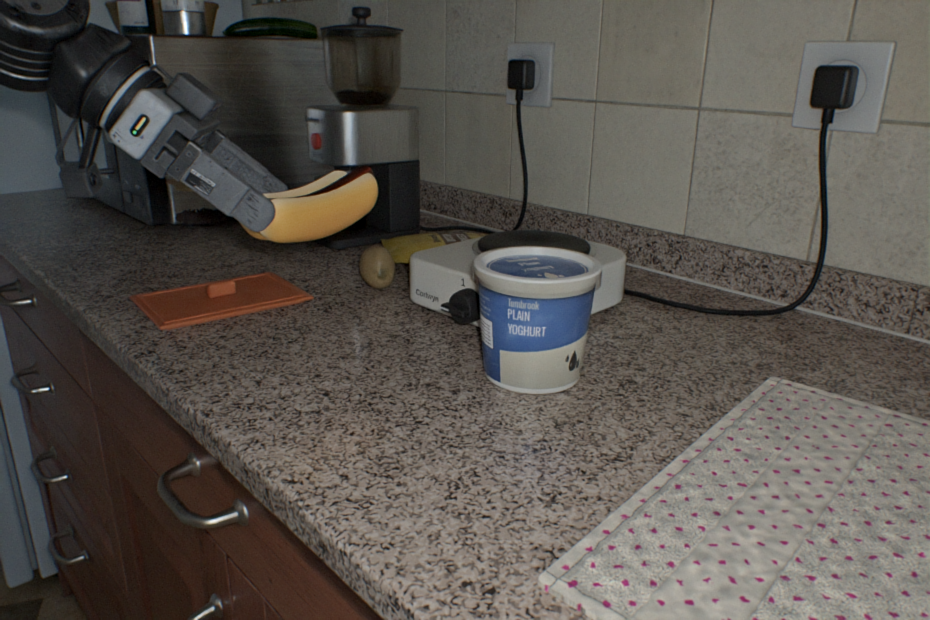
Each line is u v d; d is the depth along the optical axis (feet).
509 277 1.726
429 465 1.527
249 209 1.860
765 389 1.877
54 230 3.463
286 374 1.949
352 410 1.758
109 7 4.118
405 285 2.718
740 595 1.153
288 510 1.428
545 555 1.257
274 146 3.674
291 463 1.526
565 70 3.113
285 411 1.748
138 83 1.808
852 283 2.371
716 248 2.713
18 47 1.714
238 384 1.886
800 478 1.479
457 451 1.583
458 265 2.303
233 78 3.440
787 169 2.492
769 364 2.061
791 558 1.241
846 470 1.510
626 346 2.174
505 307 1.773
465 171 3.742
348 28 2.960
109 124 1.827
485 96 3.513
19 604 5.138
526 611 1.129
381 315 2.401
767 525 1.328
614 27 2.885
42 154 4.507
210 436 1.686
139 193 3.381
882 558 1.244
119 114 1.805
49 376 3.675
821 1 2.296
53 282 2.695
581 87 3.070
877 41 2.181
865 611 1.123
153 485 2.577
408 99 3.961
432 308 2.366
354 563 1.257
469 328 2.299
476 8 3.429
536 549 1.272
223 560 2.146
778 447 1.596
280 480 1.467
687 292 2.687
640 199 2.971
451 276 2.260
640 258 2.982
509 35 3.311
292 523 1.427
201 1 3.531
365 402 1.799
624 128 2.954
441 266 2.296
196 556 2.359
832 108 2.251
